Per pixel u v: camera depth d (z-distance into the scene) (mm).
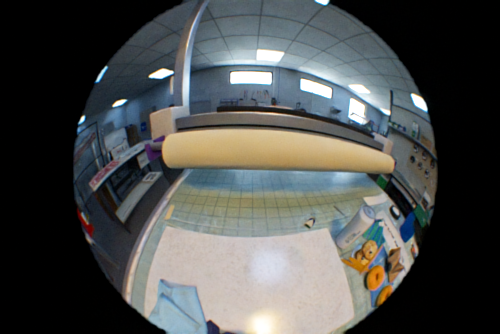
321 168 325
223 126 410
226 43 1111
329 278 170
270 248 284
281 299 146
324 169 330
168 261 193
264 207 433
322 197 481
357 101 2674
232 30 722
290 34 758
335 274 175
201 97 2750
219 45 1145
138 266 120
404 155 768
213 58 1688
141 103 2358
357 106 2811
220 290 163
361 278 118
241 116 394
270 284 188
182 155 284
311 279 184
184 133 300
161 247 223
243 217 387
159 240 243
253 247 287
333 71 1622
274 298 150
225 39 967
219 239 300
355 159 305
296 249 276
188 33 232
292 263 238
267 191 517
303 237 311
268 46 1263
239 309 120
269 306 130
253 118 399
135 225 889
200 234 304
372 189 513
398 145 924
